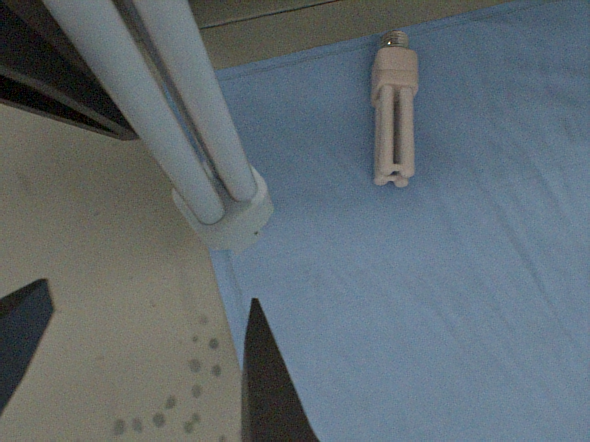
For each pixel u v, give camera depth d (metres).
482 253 0.297
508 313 0.280
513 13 0.396
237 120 0.334
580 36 0.387
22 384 0.252
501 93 0.356
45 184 0.305
